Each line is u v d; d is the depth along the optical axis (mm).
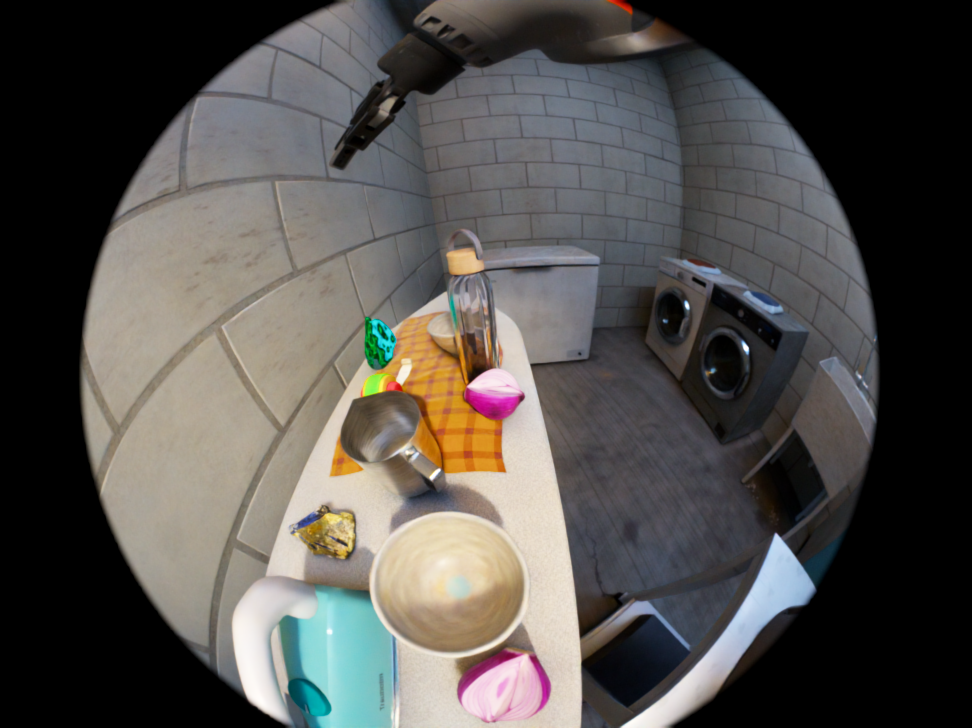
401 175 951
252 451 262
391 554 159
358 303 651
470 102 1067
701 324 1201
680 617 399
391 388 355
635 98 806
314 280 447
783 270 571
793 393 628
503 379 341
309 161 332
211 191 125
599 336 2167
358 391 447
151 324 87
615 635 372
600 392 1578
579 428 1367
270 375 324
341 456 319
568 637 119
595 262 1366
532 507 240
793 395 628
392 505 256
